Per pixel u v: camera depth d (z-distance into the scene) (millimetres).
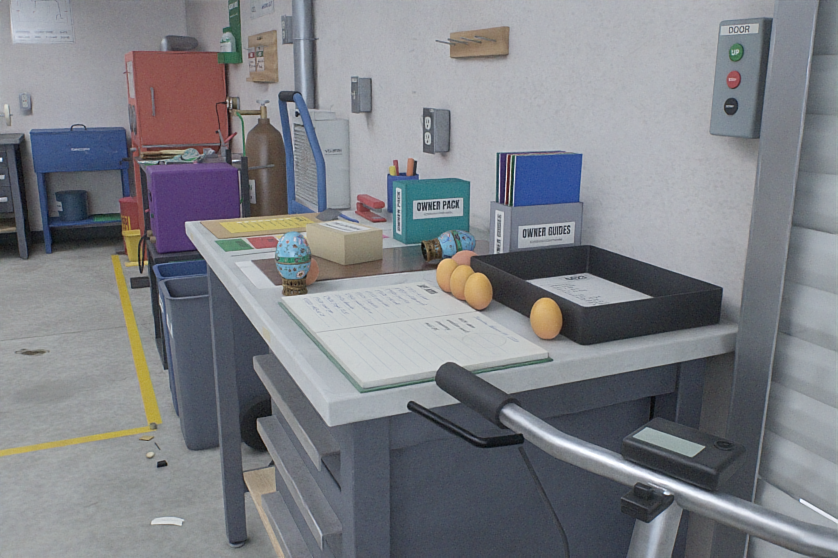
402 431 942
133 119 4643
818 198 928
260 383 2646
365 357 936
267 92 3716
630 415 1157
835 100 894
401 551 1040
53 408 2944
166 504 2282
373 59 2376
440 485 1041
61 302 4354
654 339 1043
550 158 1336
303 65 2904
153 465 2514
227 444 1985
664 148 1233
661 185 1249
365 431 911
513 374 932
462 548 1083
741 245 1107
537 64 1545
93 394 3079
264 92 3774
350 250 1434
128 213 5448
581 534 1174
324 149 2633
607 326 1022
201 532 2142
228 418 1970
